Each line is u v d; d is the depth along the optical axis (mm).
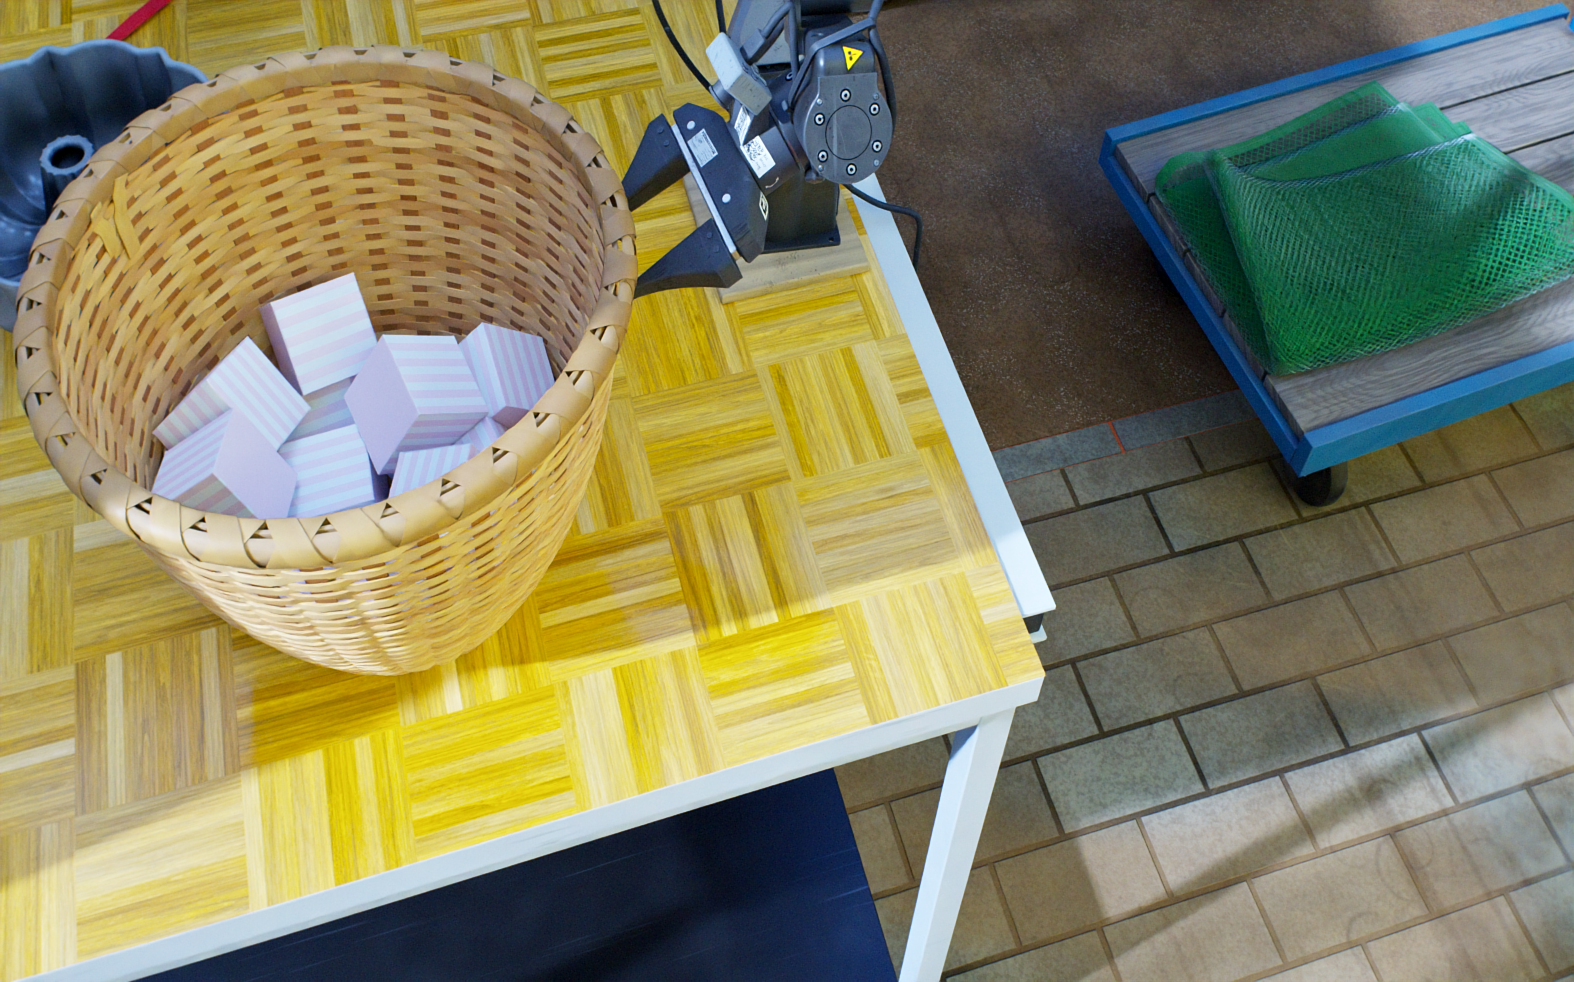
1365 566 2210
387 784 1023
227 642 1080
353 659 944
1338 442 2010
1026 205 2604
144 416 997
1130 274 2520
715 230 966
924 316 1285
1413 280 2127
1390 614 2165
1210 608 2158
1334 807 1994
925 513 1166
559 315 1074
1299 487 2258
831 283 1298
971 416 1225
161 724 1042
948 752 2014
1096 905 1905
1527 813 2000
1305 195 2257
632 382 1228
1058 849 1944
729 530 1149
